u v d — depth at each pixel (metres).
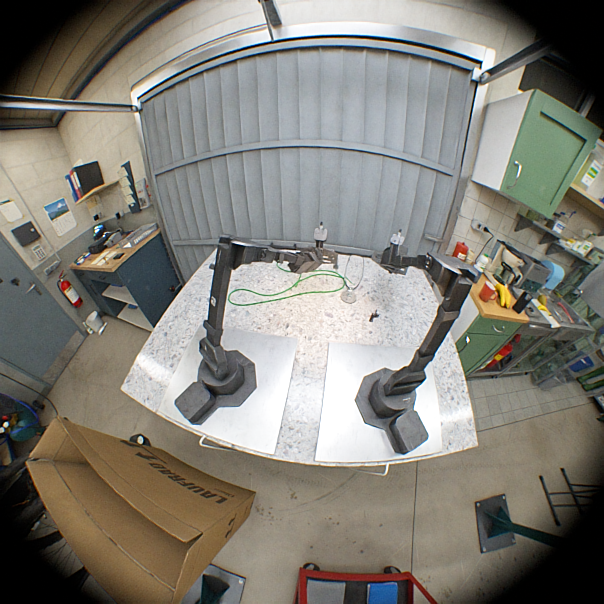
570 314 0.564
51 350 0.961
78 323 1.396
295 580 0.294
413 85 0.412
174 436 0.970
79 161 0.828
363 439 0.407
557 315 0.535
